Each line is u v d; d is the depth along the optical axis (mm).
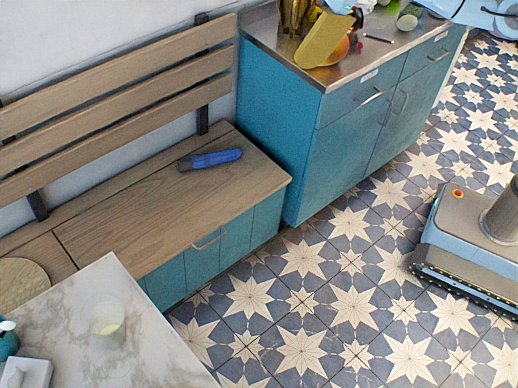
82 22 1271
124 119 1611
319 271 2059
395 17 1783
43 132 1350
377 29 1718
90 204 1662
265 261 2077
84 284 1151
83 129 1445
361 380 1767
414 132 2364
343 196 2328
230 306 1936
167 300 1799
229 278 2016
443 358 1831
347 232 2195
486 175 2471
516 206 1754
